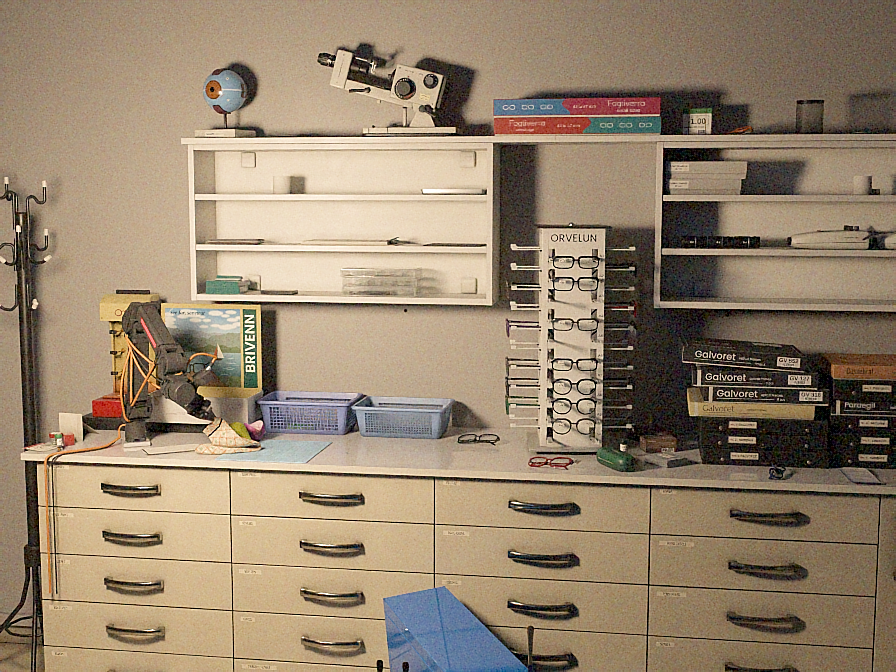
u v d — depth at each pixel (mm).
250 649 3556
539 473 3331
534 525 3374
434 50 3863
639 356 3870
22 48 4086
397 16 3869
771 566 3247
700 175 3606
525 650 3421
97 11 4028
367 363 4019
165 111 4031
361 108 3923
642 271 3838
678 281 3817
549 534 3370
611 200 3828
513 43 3820
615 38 3768
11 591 4329
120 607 3608
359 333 4011
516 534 3386
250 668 3563
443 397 3990
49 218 4141
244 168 4003
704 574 3313
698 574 3316
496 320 3932
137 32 4015
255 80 3969
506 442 3744
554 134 3631
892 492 3182
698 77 3741
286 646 3537
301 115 3957
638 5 3745
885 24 3636
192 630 3579
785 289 3767
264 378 4083
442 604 3246
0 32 4092
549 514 3364
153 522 3559
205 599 3561
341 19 3900
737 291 3791
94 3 4027
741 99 3728
